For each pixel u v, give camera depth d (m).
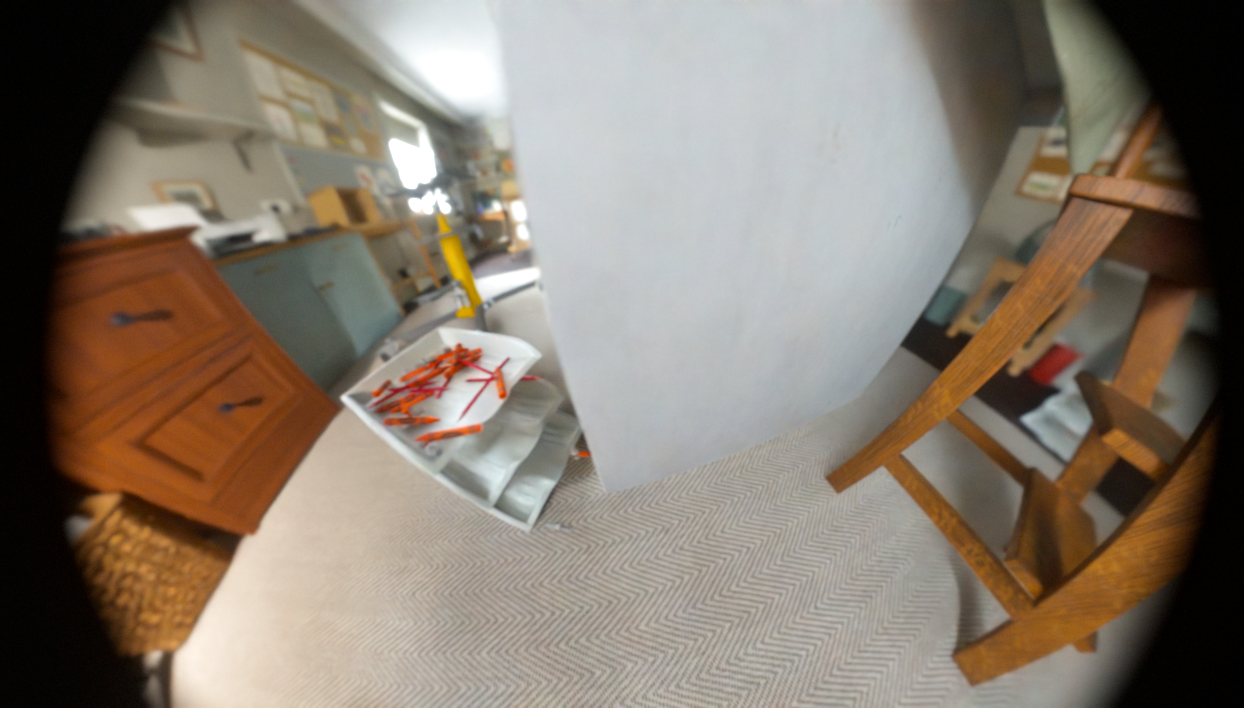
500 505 0.408
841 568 0.276
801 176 0.136
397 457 0.473
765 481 0.441
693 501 0.422
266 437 0.308
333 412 0.557
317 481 0.369
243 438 0.243
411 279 1.525
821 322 0.270
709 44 0.072
